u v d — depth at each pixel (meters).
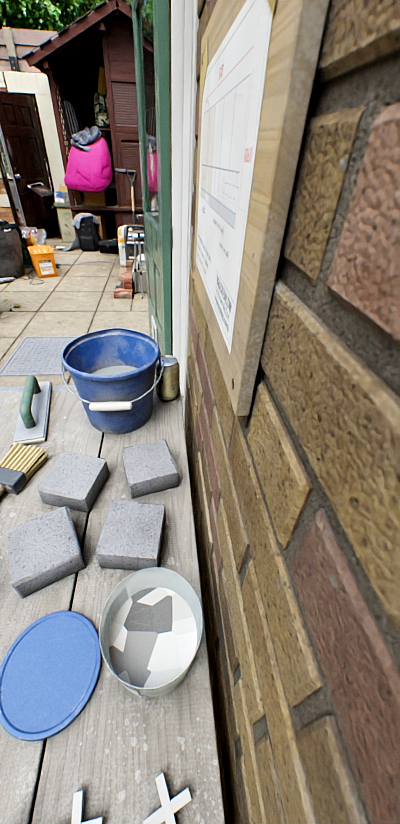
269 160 0.163
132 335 0.779
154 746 0.356
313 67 0.136
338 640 0.138
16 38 4.735
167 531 0.560
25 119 5.030
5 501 0.597
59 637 0.427
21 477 0.609
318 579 0.154
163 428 0.771
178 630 0.407
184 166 1.404
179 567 0.512
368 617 0.119
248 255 0.207
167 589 0.444
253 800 0.292
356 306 0.118
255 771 0.284
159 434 0.754
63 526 0.509
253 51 0.183
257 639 0.265
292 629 0.187
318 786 0.158
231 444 0.346
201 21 0.468
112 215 6.111
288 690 0.196
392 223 0.098
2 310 3.282
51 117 5.202
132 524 0.515
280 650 0.209
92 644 0.422
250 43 0.188
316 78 0.143
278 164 0.156
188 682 0.400
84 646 0.420
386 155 0.100
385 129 0.100
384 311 0.103
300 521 0.181
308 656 0.169
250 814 0.311
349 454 0.122
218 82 0.285
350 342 0.128
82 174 4.748
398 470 0.097
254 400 0.266
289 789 0.201
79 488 0.568
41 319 3.134
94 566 0.509
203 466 0.608
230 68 0.239
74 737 0.360
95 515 0.580
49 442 0.722
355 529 0.120
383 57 0.105
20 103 4.887
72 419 0.786
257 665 0.267
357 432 0.117
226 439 0.373
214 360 0.441
